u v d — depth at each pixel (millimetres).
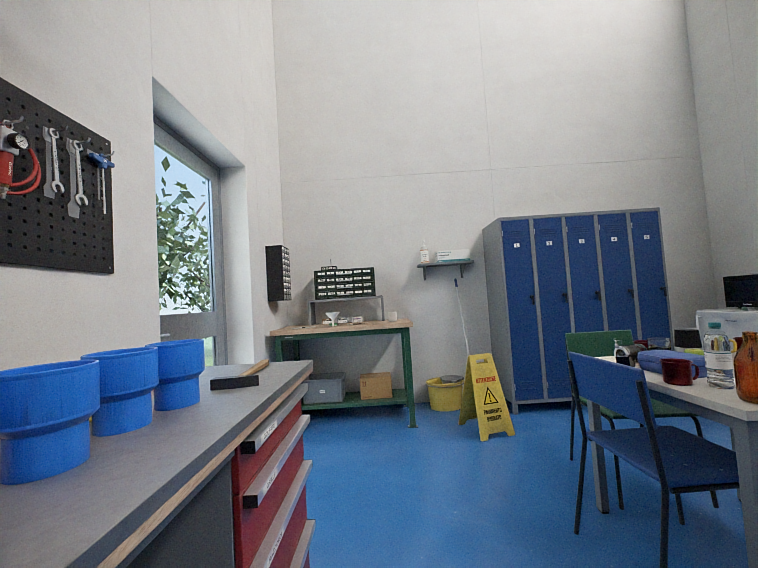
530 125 3575
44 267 1009
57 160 1058
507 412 2553
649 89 3589
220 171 2625
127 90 1401
